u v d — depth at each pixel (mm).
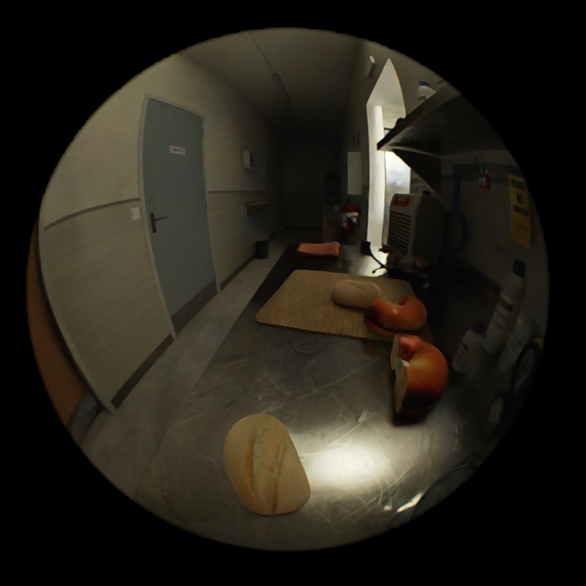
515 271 182
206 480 126
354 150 2537
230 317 2029
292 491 99
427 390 164
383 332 295
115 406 929
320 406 209
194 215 1908
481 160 315
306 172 5914
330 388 232
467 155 377
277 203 5490
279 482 103
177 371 1348
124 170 962
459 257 531
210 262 2315
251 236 3644
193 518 80
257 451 124
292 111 3163
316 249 773
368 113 1492
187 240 1843
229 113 2192
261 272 3150
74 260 720
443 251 604
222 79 1716
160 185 1361
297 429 184
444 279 519
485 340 246
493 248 355
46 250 488
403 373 195
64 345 667
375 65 799
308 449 163
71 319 704
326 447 163
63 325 635
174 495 100
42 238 431
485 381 187
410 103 622
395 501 93
